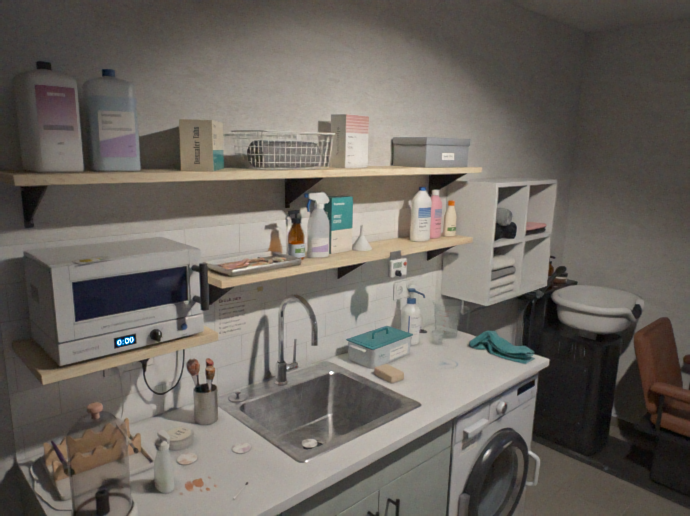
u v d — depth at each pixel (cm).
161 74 156.0
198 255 142.4
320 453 152.4
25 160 126.1
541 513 264.8
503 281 262.0
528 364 220.1
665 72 304.1
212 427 165.9
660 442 284.0
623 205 329.7
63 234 145.0
